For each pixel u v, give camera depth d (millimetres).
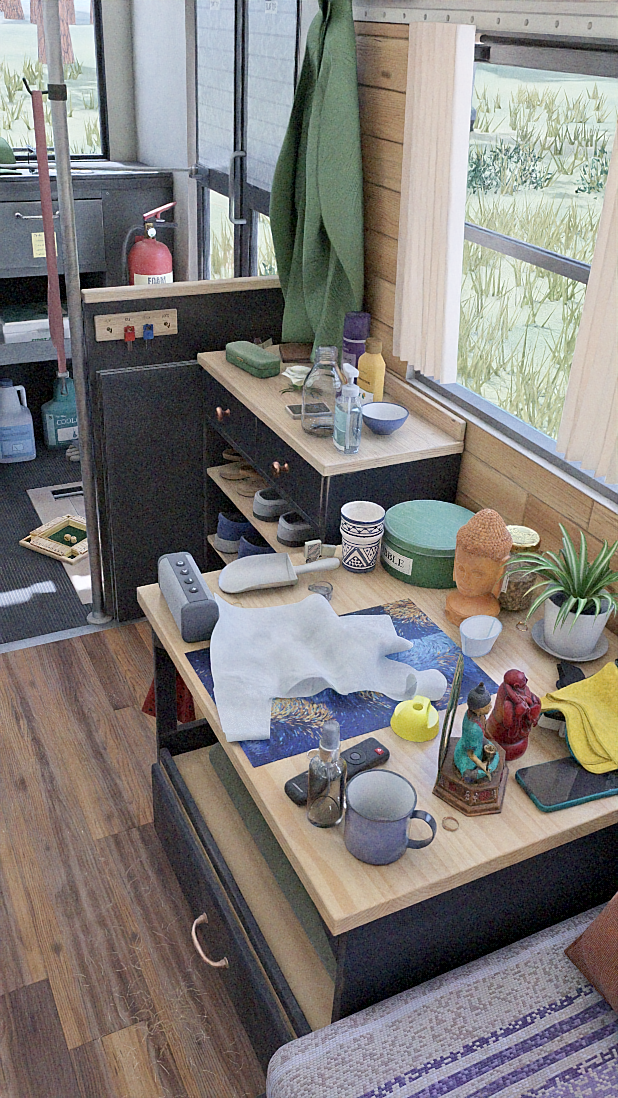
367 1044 1065
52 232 2007
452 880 1107
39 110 1883
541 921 1269
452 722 1234
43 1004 1570
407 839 1110
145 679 2336
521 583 1565
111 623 2536
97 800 1976
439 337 1801
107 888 1781
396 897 1071
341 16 1814
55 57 1846
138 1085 1460
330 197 1910
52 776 2030
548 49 1478
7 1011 1556
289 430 1844
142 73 3144
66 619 2545
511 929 1241
